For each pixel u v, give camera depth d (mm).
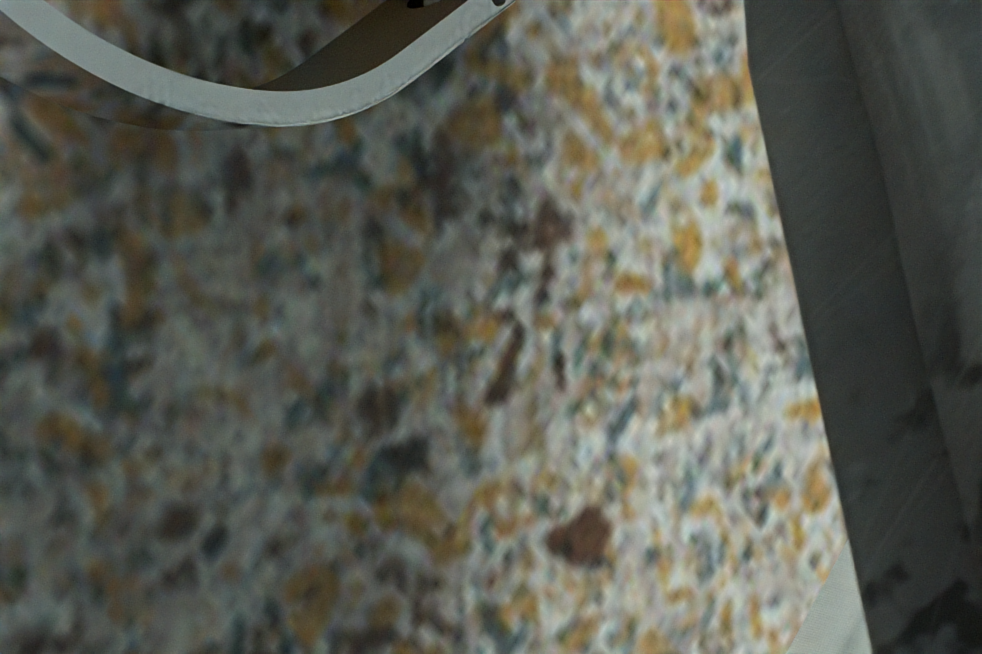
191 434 175
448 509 191
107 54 155
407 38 170
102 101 160
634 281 202
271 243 178
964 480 52
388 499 187
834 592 219
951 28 60
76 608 170
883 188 61
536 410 196
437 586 191
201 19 173
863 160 62
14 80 161
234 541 178
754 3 70
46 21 153
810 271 61
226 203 176
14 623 167
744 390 212
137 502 172
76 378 169
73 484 169
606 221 200
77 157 168
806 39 66
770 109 66
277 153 178
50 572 168
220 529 177
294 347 180
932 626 51
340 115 165
